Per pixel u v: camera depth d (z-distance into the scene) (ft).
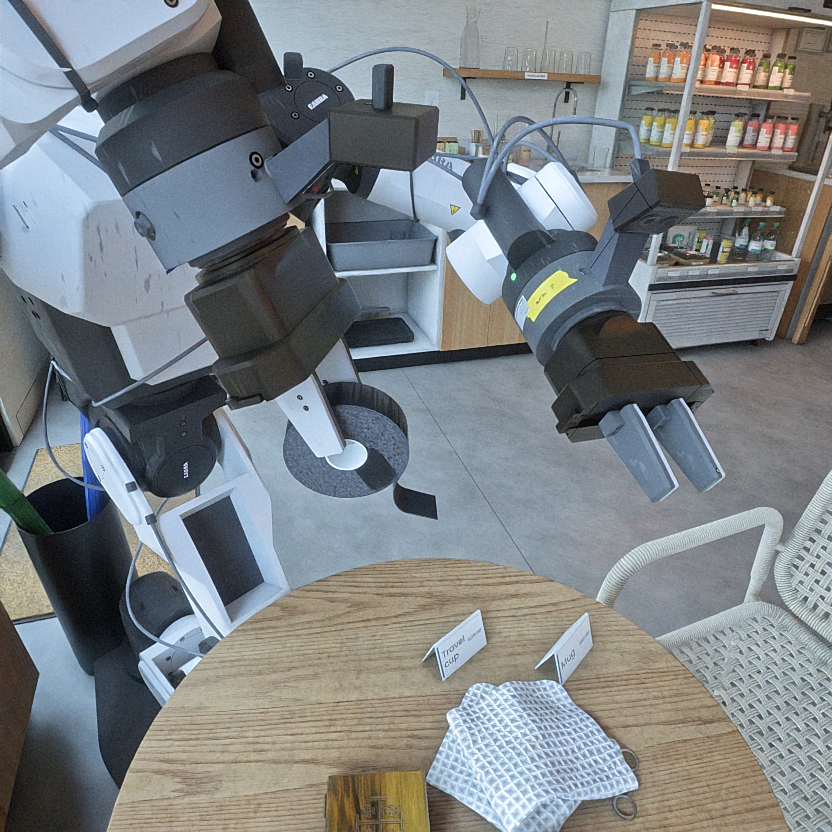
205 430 2.561
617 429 1.236
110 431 2.382
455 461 7.303
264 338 0.991
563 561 5.839
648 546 2.921
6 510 3.660
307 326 1.040
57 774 3.882
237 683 1.936
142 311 1.746
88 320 1.666
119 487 2.296
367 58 8.419
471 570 2.417
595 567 5.775
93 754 4.021
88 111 0.781
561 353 1.318
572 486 6.914
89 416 2.617
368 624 2.166
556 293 1.345
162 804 1.591
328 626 2.153
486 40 8.760
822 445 7.824
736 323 10.148
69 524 4.445
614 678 1.986
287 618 2.179
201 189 0.880
